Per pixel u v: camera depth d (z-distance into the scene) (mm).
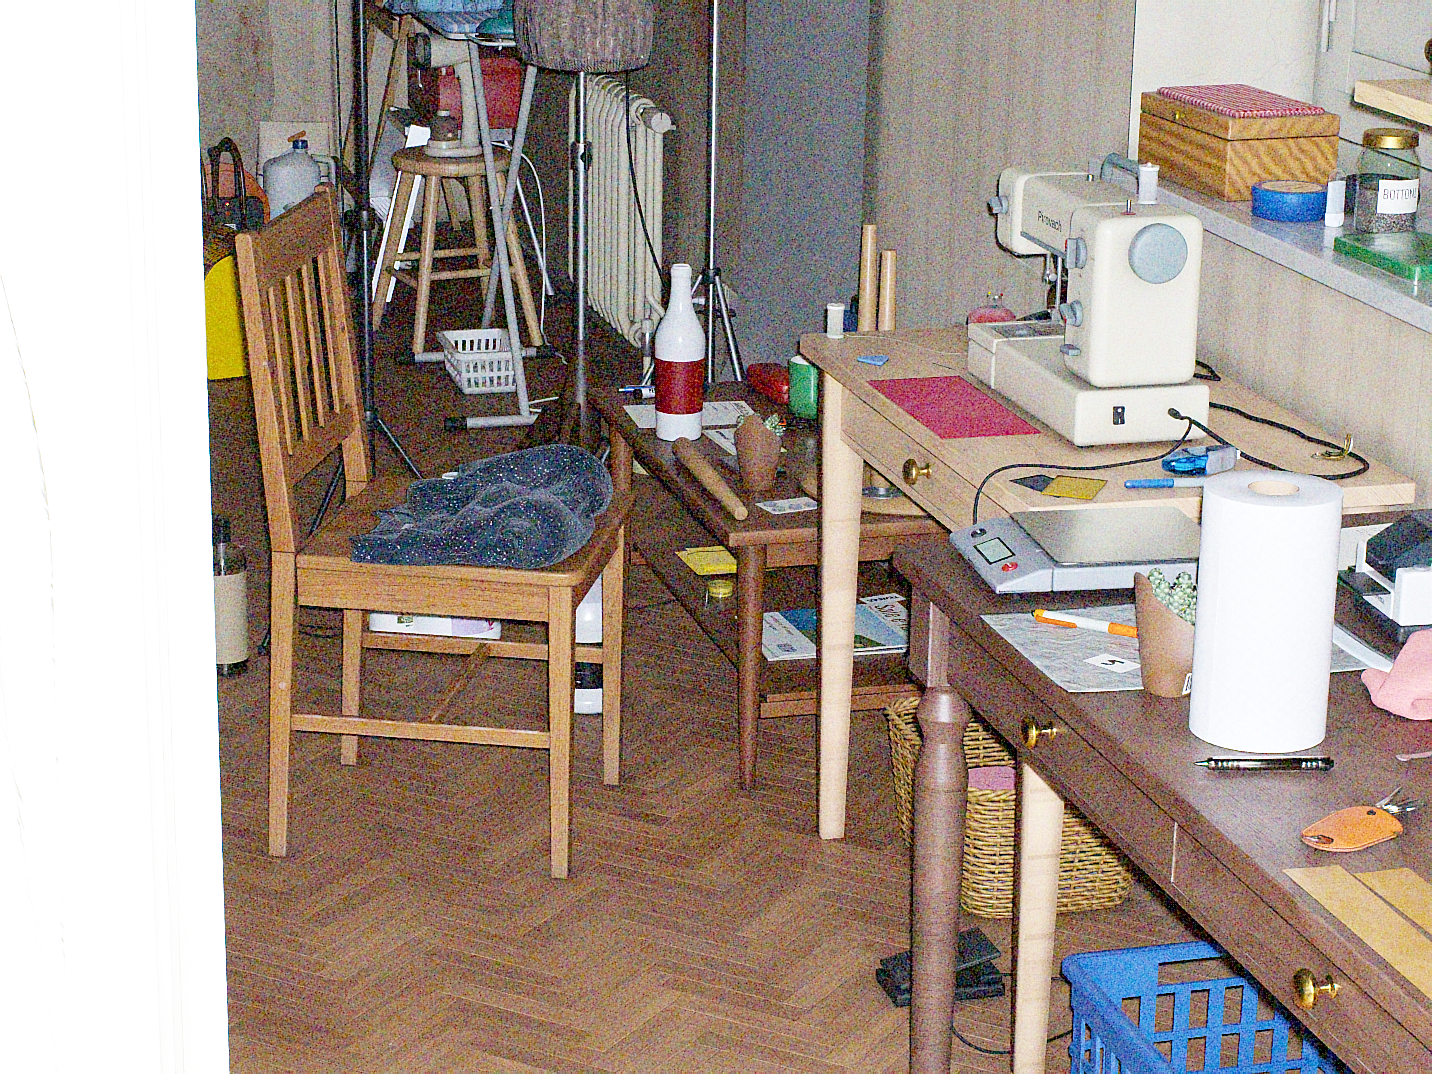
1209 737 2844
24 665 1326
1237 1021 4002
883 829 4610
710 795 4730
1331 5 4430
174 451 1713
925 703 3437
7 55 1455
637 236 6951
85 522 1528
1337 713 2928
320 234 4525
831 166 5775
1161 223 3748
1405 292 3671
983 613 3201
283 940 4198
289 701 4403
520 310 7918
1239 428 3937
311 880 4395
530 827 4596
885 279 4632
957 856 3480
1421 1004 2320
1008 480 3688
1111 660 3056
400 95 8889
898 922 4286
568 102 7327
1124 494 3637
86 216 1488
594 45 5700
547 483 4484
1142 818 2897
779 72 6070
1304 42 4541
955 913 3503
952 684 3390
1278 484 2835
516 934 4228
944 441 3855
